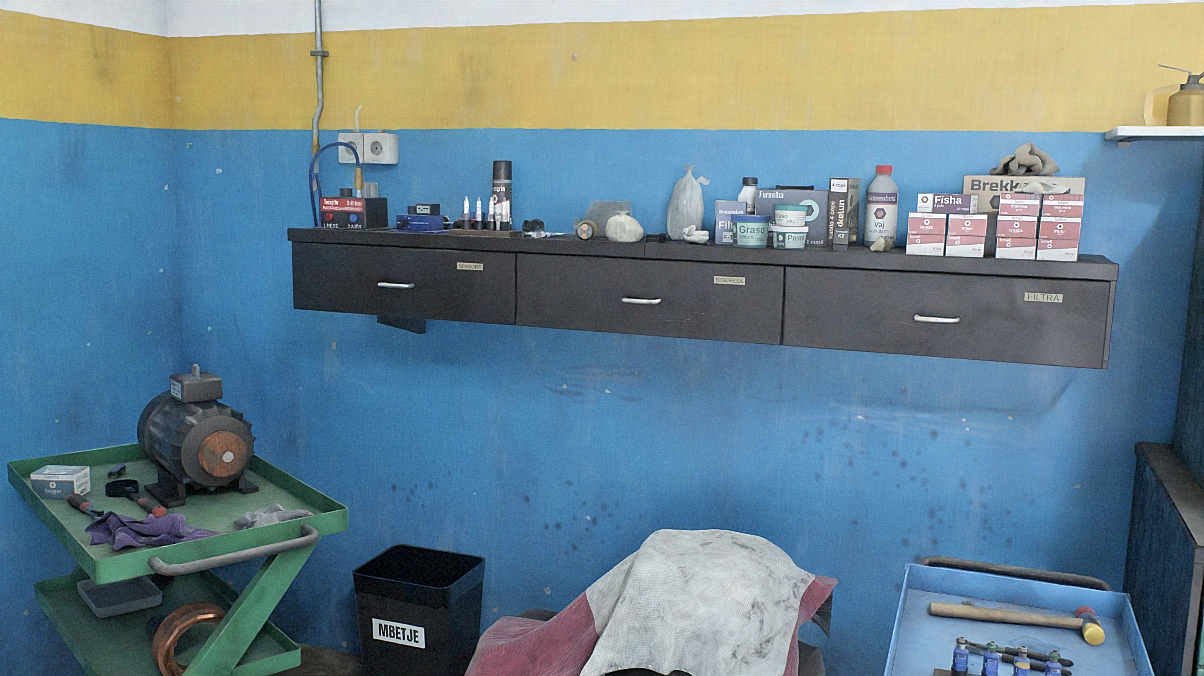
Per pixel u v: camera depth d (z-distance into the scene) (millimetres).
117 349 3016
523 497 2920
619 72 2638
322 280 2665
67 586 2569
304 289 2689
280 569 2106
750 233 2302
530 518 2922
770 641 2013
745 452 2673
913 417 2511
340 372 3072
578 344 2791
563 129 2714
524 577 2958
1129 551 2277
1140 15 2219
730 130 2562
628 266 2370
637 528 2811
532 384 2857
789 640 2032
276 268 3096
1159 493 1948
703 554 2120
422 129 2857
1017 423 2430
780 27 2483
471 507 2984
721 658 2000
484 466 2949
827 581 2151
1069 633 1858
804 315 2246
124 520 2083
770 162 2539
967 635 1842
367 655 2853
